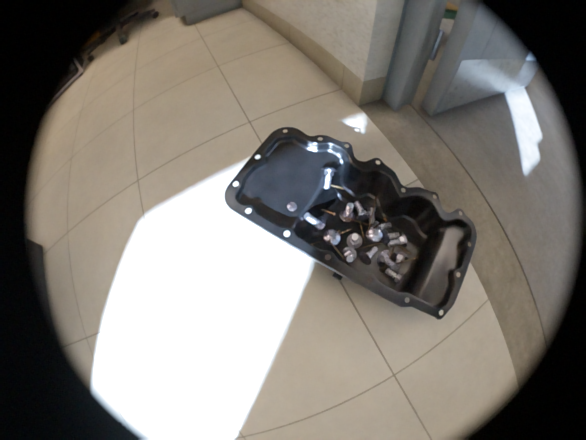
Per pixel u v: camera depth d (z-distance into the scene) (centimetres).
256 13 85.0
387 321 42.9
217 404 36.7
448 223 41.2
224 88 66.0
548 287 41.6
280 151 47.6
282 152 47.5
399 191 42.3
